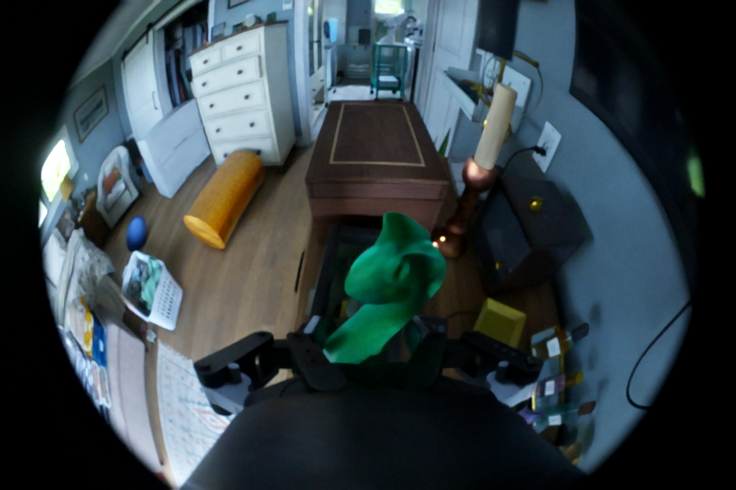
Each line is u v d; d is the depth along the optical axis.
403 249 0.093
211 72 1.003
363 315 0.124
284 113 1.636
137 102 1.139
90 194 0.685
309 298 0.267
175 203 1.574
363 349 0.128
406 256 0.079
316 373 0.058
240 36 0.876
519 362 0.062
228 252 1.319
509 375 0.061
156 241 1.276
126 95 0.916
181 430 0.345
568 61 0.226
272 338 0.098
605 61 0.063
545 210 0.270
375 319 0.119
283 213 1.562
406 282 0.089
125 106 1.072
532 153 0.469
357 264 0.099
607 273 0.202
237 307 1.091
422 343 0.089
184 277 1.139
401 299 0.100
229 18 0.943
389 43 2.328
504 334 0.284
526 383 0.052
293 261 1.328
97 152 0.777
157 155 1.269
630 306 0.116
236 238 1.397
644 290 0.089
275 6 0.989
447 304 0.335
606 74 0.073
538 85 0.378
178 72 1.537
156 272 0.837
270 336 0.098
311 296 0.269
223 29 0.960
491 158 0.254
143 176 1.892
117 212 1.200
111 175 1.073
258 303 1.130
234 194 1.305
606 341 0.150
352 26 3.033
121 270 0.967
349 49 3.439
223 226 1.200
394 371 0.075
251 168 1.465
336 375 0.059
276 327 1.056
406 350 0.288
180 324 0.916
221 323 1.006
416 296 0.100
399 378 0.057
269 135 1.537
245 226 1.468
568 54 0.213
